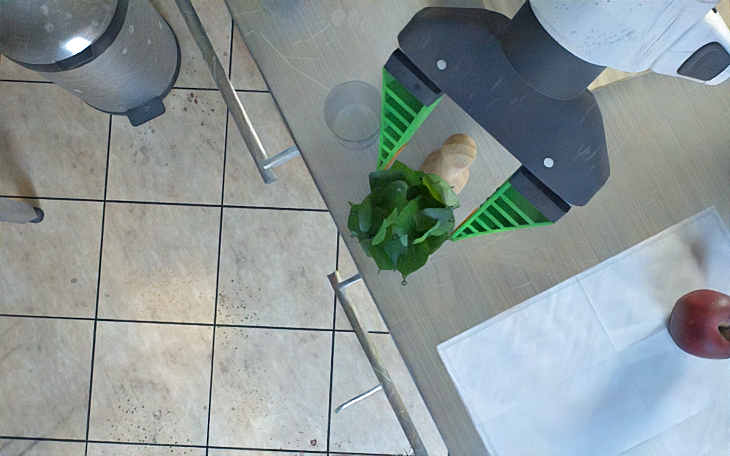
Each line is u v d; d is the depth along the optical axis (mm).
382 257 465
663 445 758
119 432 1645
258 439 1644
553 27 312
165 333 1663
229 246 1679
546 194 401
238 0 799
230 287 1671
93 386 1654
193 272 1674
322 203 1686
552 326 769
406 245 465
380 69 793
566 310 770
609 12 295
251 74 1712
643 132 786
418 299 772
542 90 351
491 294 773
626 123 787
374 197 463
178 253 1678
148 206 1687
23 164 1696
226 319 1665
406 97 427
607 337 768
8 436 1648
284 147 1697
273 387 1653
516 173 405
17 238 1682
